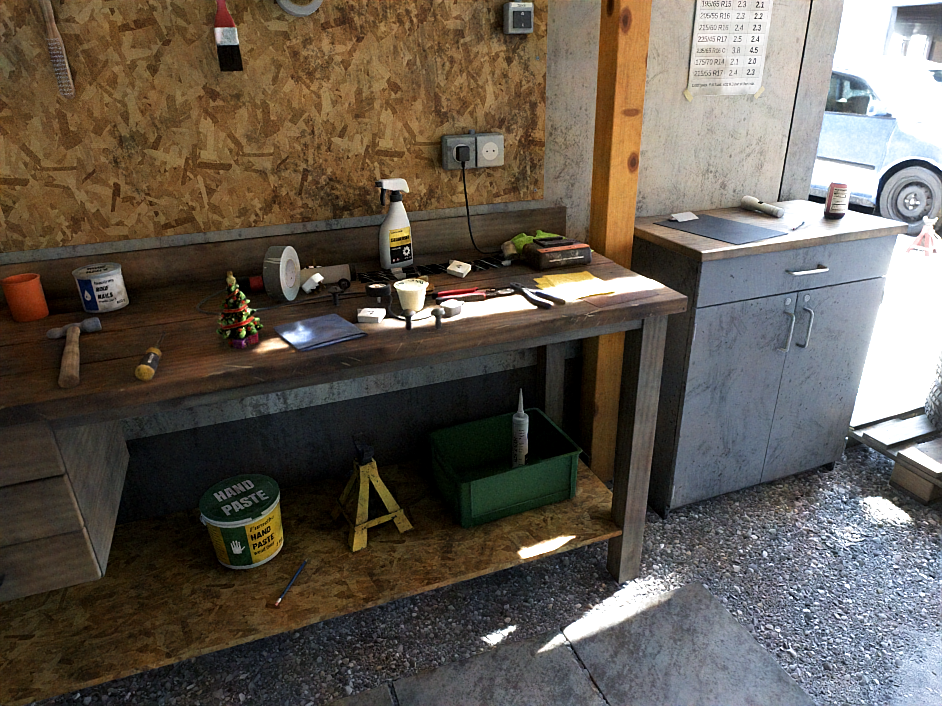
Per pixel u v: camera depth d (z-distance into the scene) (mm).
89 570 1290
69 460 1238
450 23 1692
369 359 1296
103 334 1389
